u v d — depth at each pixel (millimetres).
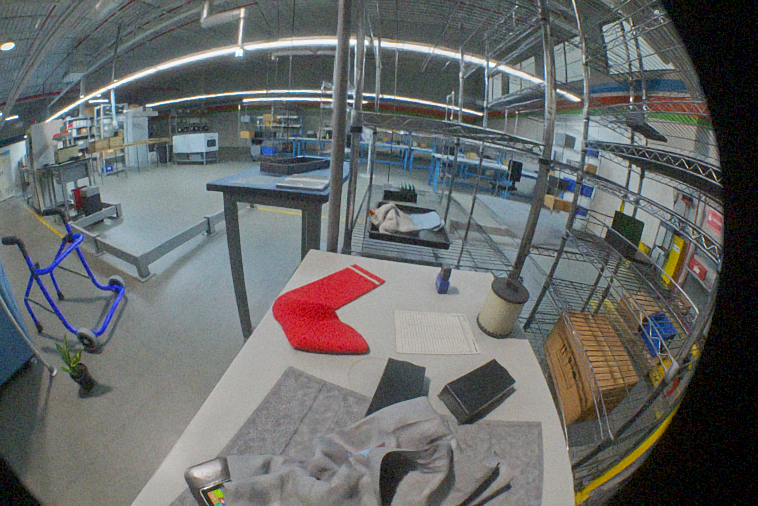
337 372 300
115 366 803
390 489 100
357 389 273
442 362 306
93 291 1270
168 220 2703
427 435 158
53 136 2307
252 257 2044
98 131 5448
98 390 630
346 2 446
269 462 162
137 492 283
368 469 122
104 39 5189
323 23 7697
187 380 877
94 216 2271
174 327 1180
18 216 2284
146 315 1213
